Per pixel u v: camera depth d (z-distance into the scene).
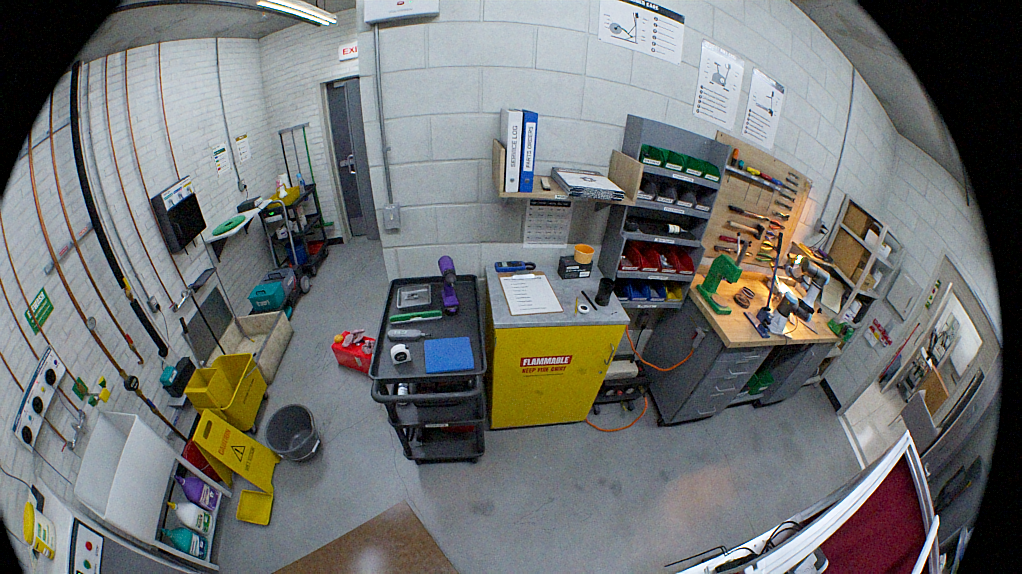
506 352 1.369
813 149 0.908
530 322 1.250
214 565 1.106
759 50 0.584
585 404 1.739
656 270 1.399
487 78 0.898
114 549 0.371
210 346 1.963
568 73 0.886
